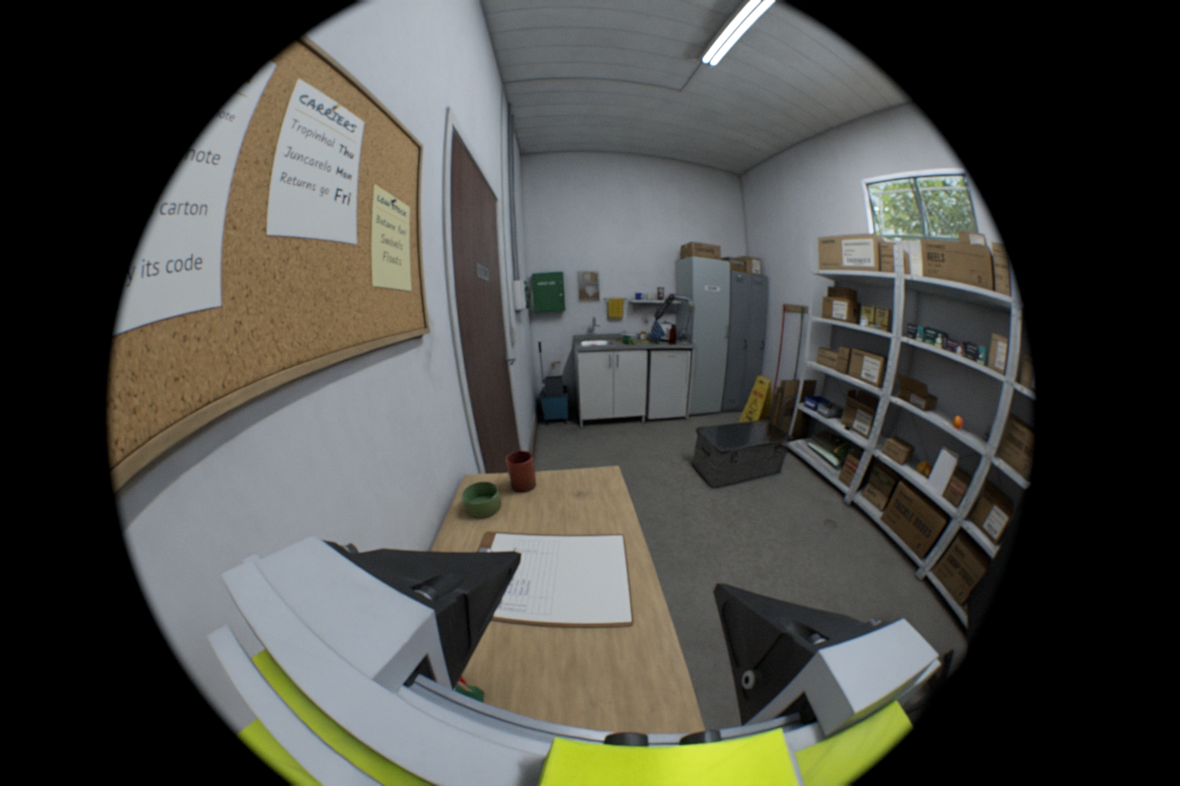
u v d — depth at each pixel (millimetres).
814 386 2110
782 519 1480
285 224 154
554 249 2864
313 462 259
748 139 1548
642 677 275
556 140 2085
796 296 2221
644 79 1026
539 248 2850
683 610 1062
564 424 3214
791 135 1178
